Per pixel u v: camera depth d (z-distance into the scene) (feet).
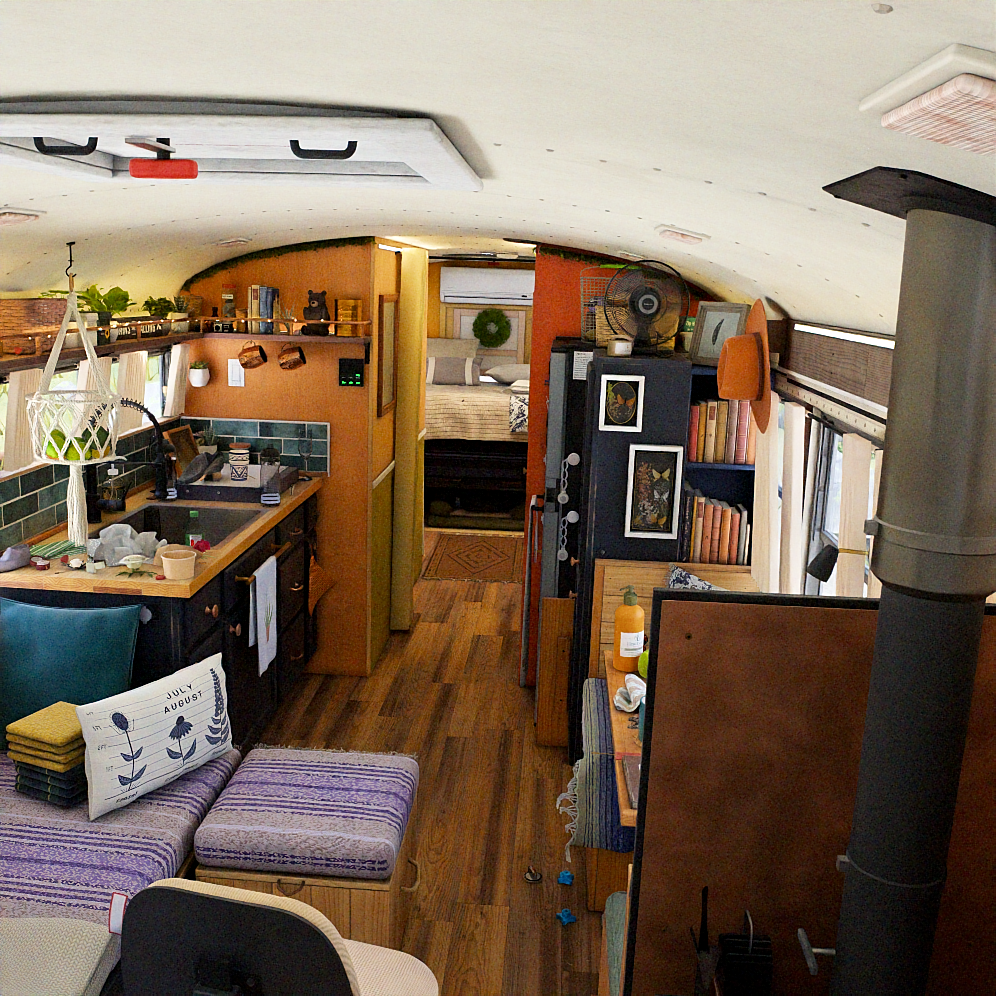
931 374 3.092
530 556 13.893
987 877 4.465
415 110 3.448
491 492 25.895
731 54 2.016
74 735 8.218
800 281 7.395
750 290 10.207
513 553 22.553
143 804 8.398
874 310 6.570
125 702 8.289
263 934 4.917
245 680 11.681
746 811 4.470
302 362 14.050
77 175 5.323
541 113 3.162
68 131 3.620
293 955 4.924
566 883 10.167
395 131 3.479
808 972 4.610
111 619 9.281
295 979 4.968
